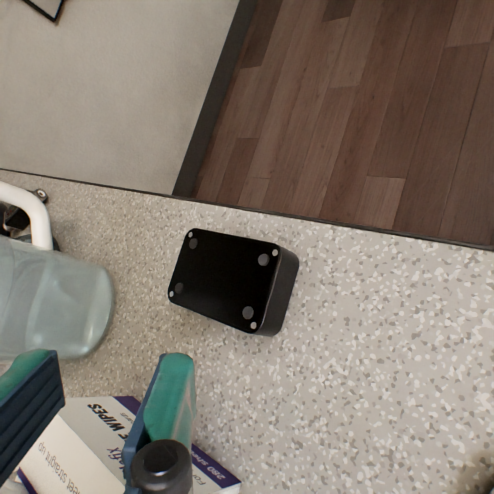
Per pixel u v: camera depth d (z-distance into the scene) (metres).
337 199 1.283
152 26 1.461
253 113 1.643
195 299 0.268
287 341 0.243
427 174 1.127
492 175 1.023
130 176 1.501
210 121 1.750
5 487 0.227
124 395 0.318
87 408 0.265
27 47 1.168
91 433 0.234
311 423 0.219
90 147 1.364
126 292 0.355
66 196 0.481
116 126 1.423
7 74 1.141
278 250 0.238
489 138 1.052
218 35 1.703
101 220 0.416
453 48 1.186
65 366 0.381
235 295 0.248
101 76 1.350
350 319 0.222
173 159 1.638
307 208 1.345
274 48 1.676
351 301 0.225
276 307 0.238
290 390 0.232
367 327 0.215
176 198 0.350
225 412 0.256
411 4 1.320
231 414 0.252
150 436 0.104
